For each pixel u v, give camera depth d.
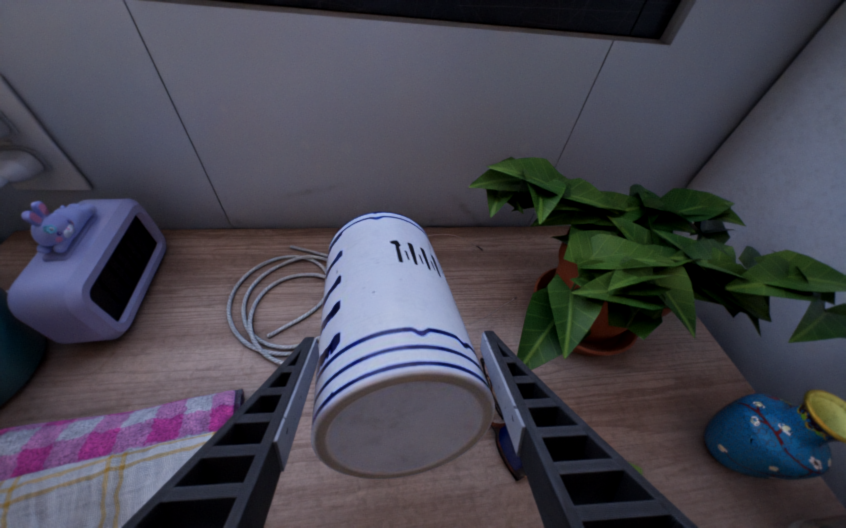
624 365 0.335
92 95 0.285
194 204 0.382
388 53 0.286
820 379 0.313
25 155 0.305
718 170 0.401
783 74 0.336
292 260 0.379
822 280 0.238
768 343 0.354
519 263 0.417
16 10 0.238
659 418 0.303
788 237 0.335
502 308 0.368
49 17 0.243
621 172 0.418
